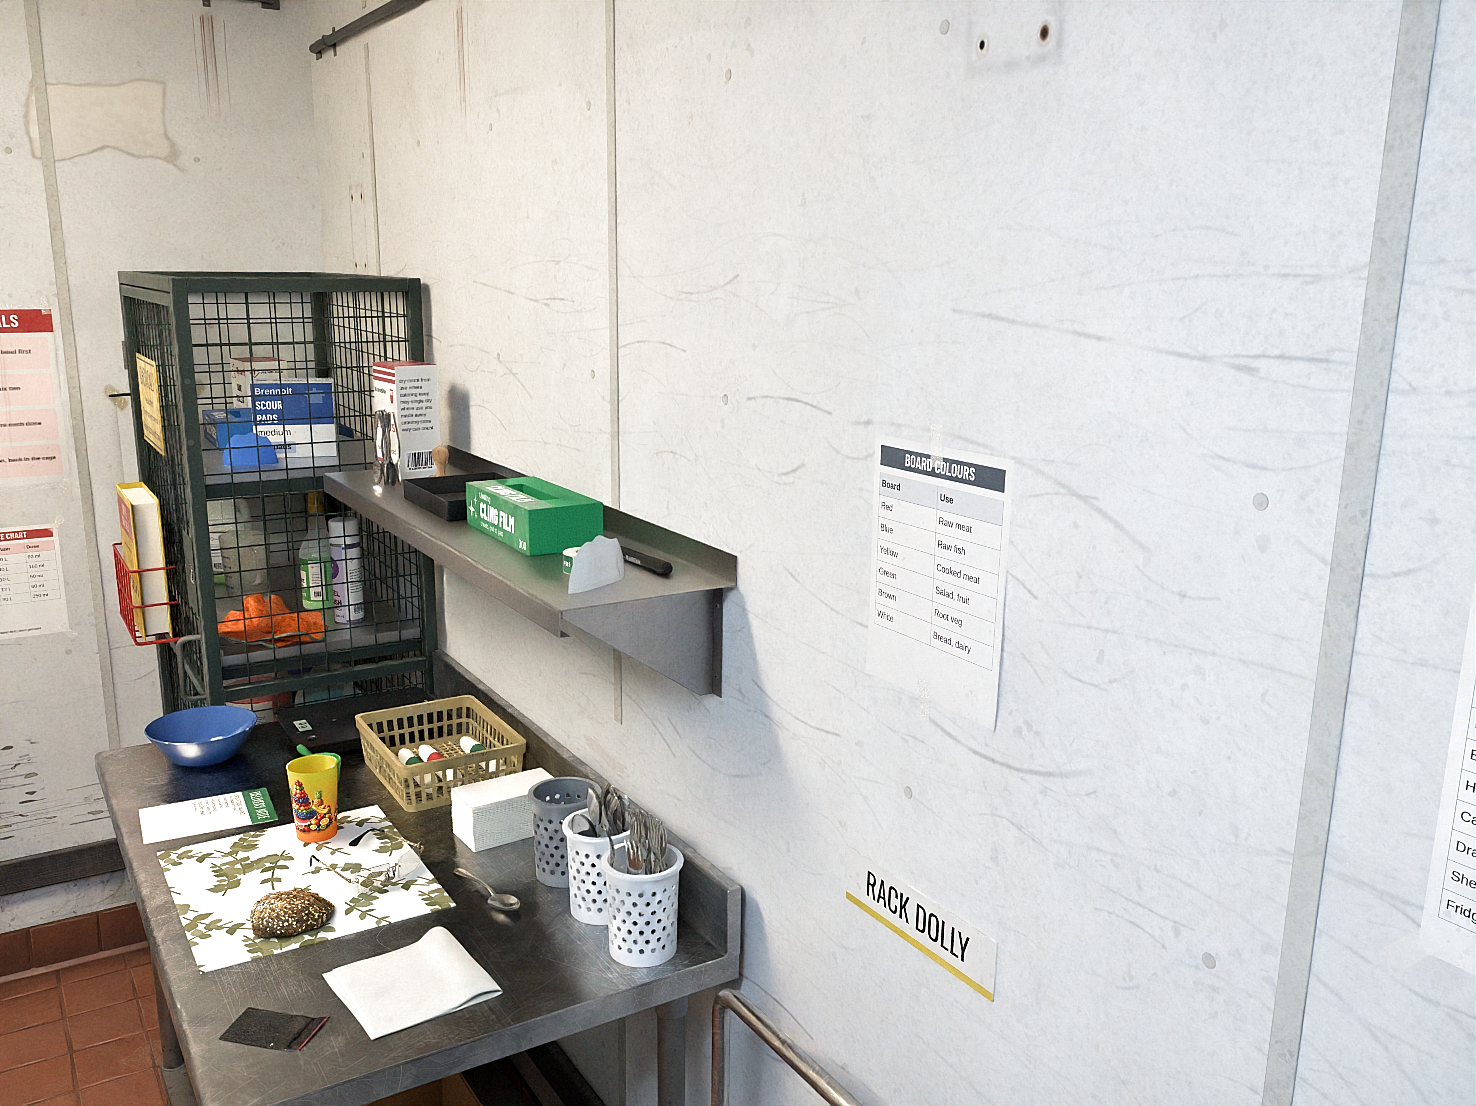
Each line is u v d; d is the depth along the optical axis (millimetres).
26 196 2921
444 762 2180
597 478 2019
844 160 1382
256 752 2432
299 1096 1443
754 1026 1526
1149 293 1053
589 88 1884
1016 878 1278
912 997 1454
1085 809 1185
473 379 2450
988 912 1322
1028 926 1271
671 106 1685
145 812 2163
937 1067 1429
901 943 1460
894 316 1340
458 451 2563
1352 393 910
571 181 1974
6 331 2954
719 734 1774
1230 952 1061
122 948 3381
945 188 1250
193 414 2409
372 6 2713
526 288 2176
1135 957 1153
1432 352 857
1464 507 851
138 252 3068
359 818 2147
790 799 1632
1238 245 976
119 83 2973
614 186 1846
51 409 3037
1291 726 985
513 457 2319
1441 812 888
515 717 2356
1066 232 1122
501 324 2293
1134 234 1059
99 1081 2855
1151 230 1044
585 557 1651
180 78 3038
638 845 1661
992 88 1179
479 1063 1564
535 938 1781
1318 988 992
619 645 1672
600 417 1984
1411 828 910
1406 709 903
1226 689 1033
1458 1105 904
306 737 2425
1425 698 890
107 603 3196
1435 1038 913
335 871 1898
